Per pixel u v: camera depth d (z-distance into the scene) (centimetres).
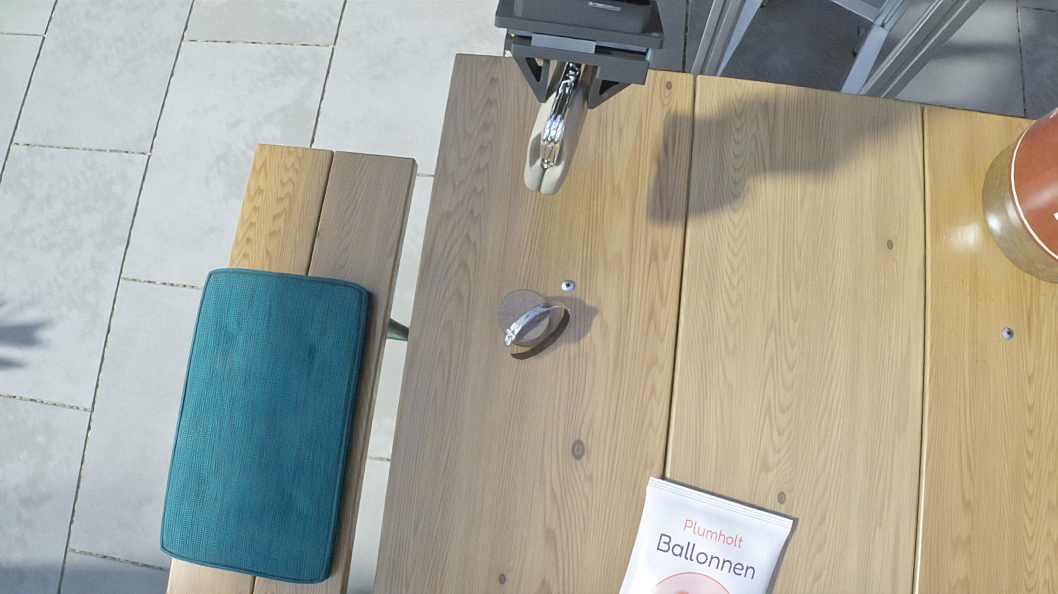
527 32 43.1
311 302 91.7
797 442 60.4
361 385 92.9
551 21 42.0
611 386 62.0
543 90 47.8
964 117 66.0
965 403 60.4
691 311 63.1
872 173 65.1
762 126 66.5
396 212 97.7
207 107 154.4
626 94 67.6
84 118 155.5
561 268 64.4
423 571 59.3
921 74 149.7
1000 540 57.8
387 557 59.7
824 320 62.5
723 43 108.4
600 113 67.3
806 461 60.0
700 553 56.6
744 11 138.9
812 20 153.2
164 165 151.9
